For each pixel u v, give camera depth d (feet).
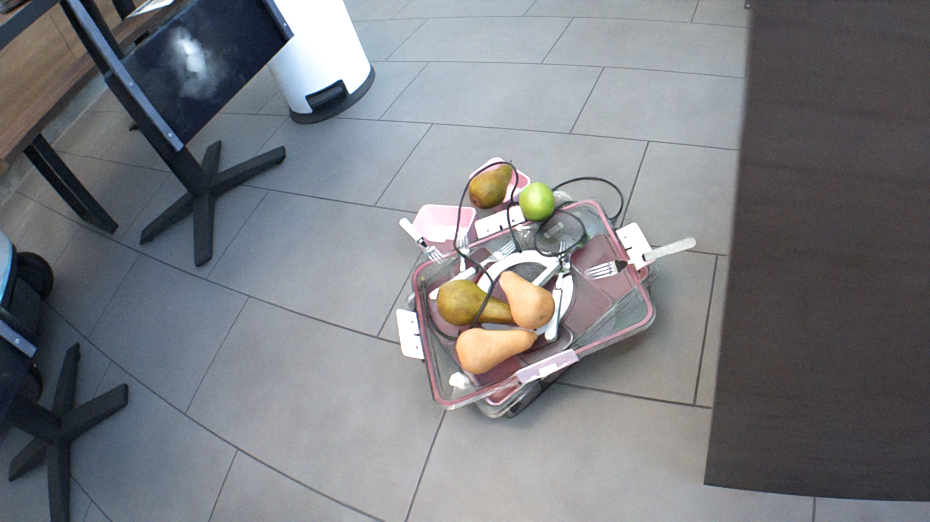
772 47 0.473
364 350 2.597
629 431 2.383
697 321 2.817
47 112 2.161
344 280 2.922
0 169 3.232
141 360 2.307
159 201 3.389
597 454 2.297
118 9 3.324
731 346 0.973
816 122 0.534
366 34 5.273
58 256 2.823
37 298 2.222
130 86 1.655
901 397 1.078
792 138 0.556
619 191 3.460
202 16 2.087
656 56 4.674
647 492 2.178
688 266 3.071
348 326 2.696
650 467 2.262
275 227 3.212
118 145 4.067
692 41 4.872
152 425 2.021
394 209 3.353
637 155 3.733
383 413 2.352
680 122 3.997
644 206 3.394
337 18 3.887
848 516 2.086
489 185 2.927
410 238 3.177
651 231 3.251
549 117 4.045
